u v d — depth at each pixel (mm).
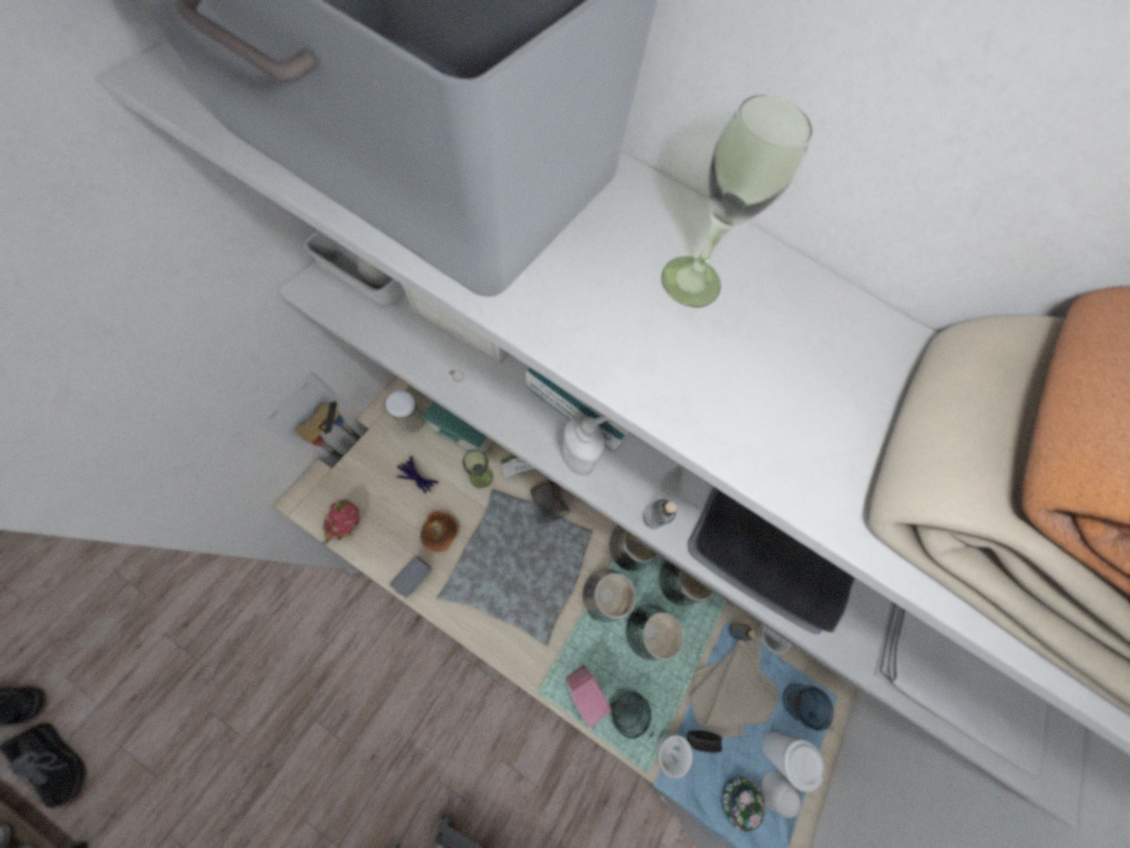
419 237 376
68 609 1686
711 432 386
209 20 268
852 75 345
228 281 673
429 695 1745
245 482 952
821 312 454
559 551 1125
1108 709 346
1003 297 409
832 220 439
